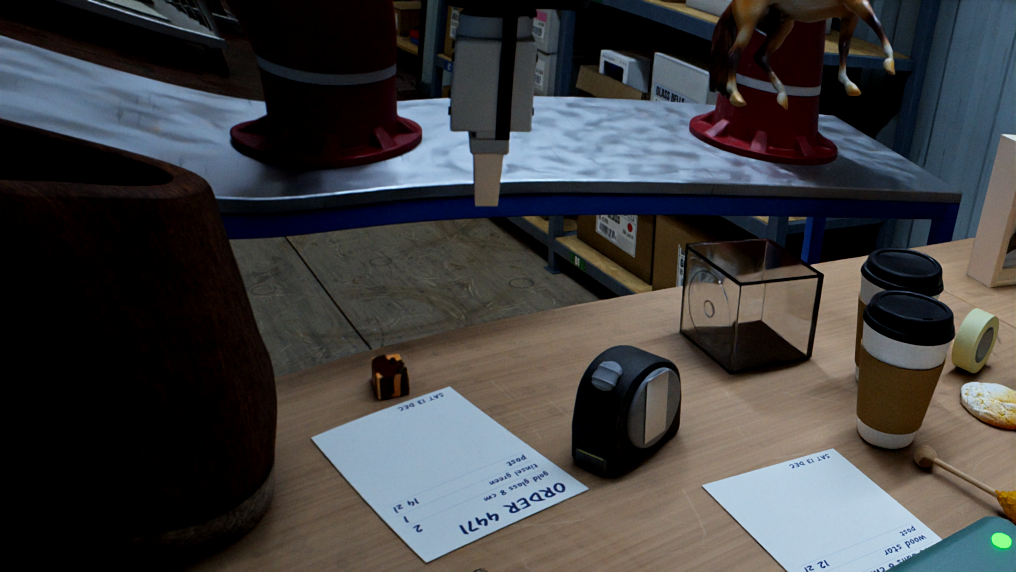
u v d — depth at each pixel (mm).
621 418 507
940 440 658
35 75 807
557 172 918
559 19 2469
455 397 553
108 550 356
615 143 1052
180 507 358
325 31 760
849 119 2469
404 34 4732
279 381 516
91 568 360
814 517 537
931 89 2290
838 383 697
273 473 422
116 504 342
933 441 654
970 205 2321
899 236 2502
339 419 503
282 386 513
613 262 2649
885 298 594
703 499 529
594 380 503
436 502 466
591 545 471
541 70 2555
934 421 681
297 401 505
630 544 479
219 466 362
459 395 556
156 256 321
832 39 2173
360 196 774
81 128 736
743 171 1074
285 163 785
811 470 580
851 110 2455
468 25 523
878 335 574
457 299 2471
